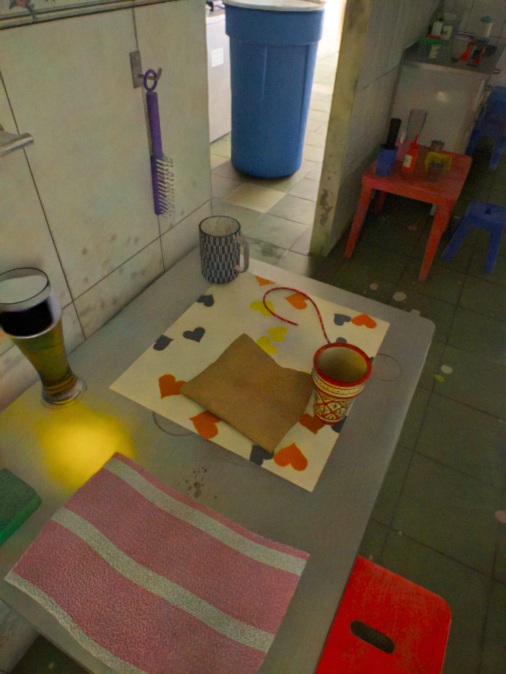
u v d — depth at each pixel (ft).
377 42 5.744
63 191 2.110
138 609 1.527
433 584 3.821
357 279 7.097
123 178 2.448
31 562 1.619
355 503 1.857
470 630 3.563
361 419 2.176
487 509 4.342
